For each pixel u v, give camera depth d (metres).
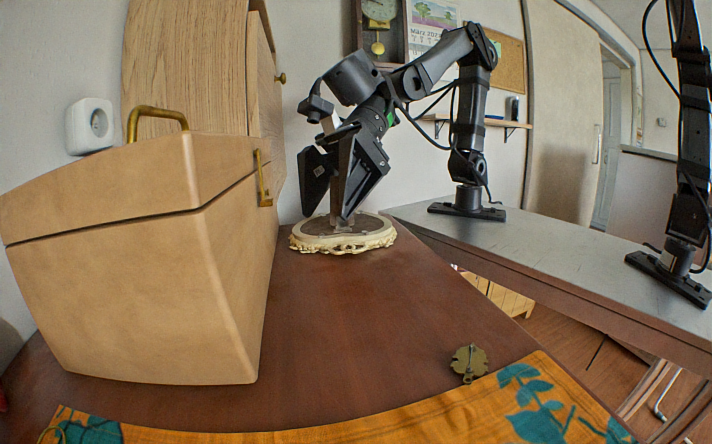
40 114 0.101
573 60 1.153
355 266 0.246
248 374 0.112
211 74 0.301
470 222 0.523
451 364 0.126
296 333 0.157
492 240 0.427
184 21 0.253
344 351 0.142
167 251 0.082
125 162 0.067
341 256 0.267
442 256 0.480
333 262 0.255
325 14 0.831
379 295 0.199
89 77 0.173
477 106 0.478
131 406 0.079
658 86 1.352
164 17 0.237
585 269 0.302
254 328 0.136
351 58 0.303
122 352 0.087
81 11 0.104
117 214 0.071
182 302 0.090
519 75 1.134
